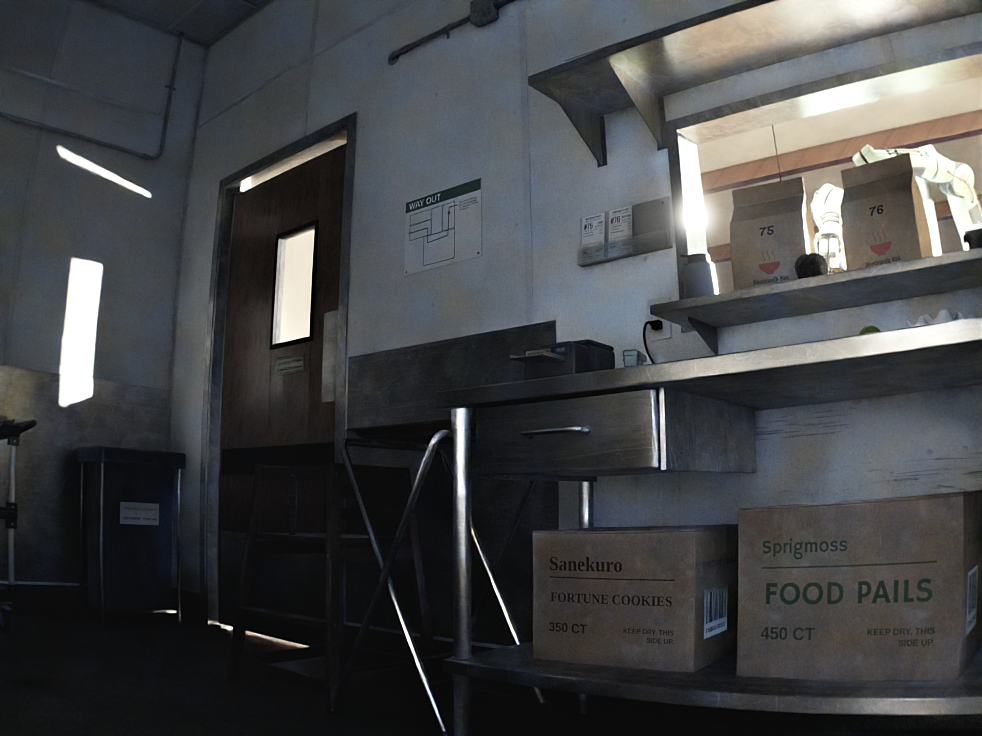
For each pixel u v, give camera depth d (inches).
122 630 124.16
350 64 132.99
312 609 120.99
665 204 89.10
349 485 107.41
